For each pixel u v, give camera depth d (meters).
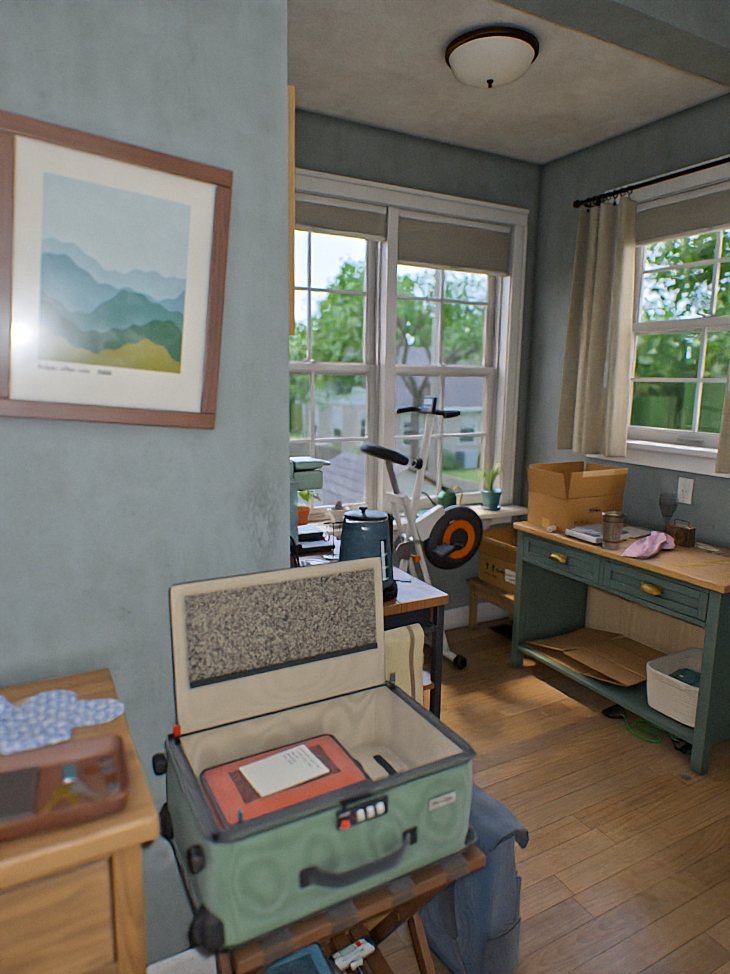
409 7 2.035
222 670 1.283
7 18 1.058
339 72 2.478
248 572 1.419
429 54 2.330
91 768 0.942
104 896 0.861
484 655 3.364
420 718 1.383
